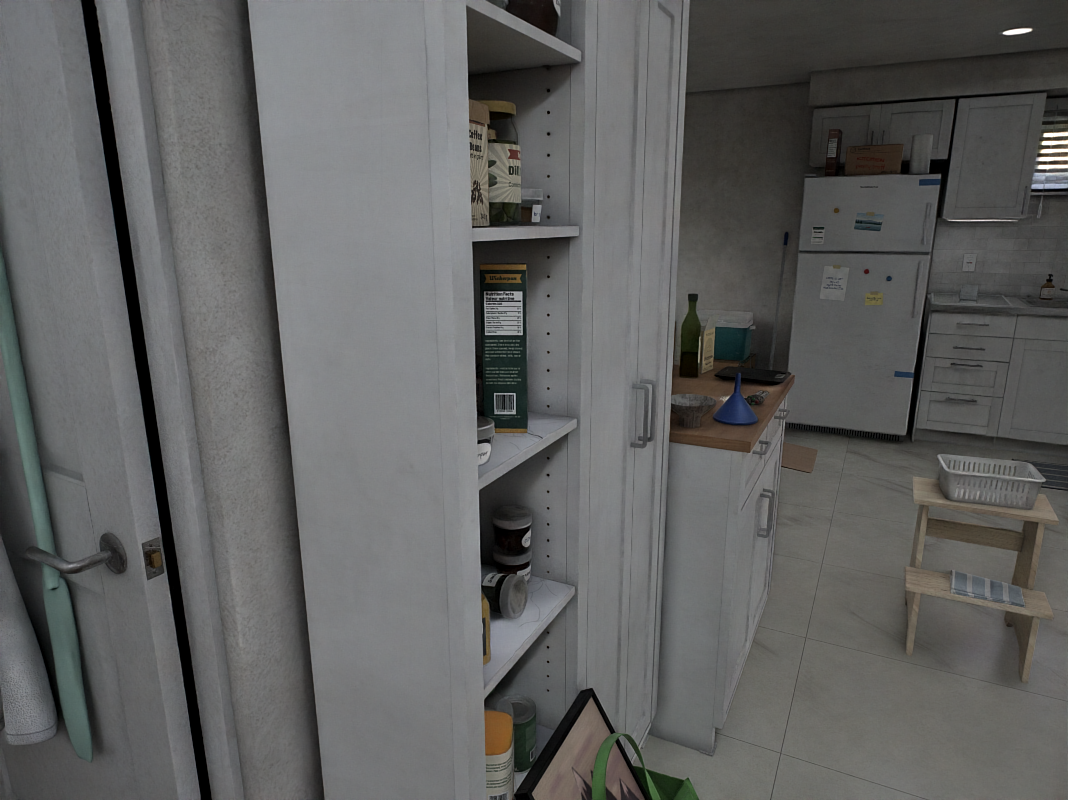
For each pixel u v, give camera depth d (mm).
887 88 4362
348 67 798
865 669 2258
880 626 2497
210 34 841
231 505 946
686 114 5298
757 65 4342
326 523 985
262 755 1048
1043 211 4441
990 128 4217
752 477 1882
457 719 953
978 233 4623
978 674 2231
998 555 3018
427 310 824
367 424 908
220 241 885
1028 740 1947
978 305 4148
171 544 1465
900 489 3762
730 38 3693
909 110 4376
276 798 1085
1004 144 4204
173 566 1475
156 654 998
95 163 847
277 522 1024
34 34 816
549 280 1162
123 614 1020
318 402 939
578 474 1220
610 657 1529
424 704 978
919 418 4500
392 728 1020
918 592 2271
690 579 1808
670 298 1608
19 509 1127
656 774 1334
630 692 1681
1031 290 4562
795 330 4628
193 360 894
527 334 1099
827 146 4394
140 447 940
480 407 1170
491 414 1101
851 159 4326
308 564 1022
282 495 1027
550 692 1359
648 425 1595
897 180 4174
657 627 1837
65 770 1277
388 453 903
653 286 1514
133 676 1047
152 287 879
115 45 812
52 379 983
